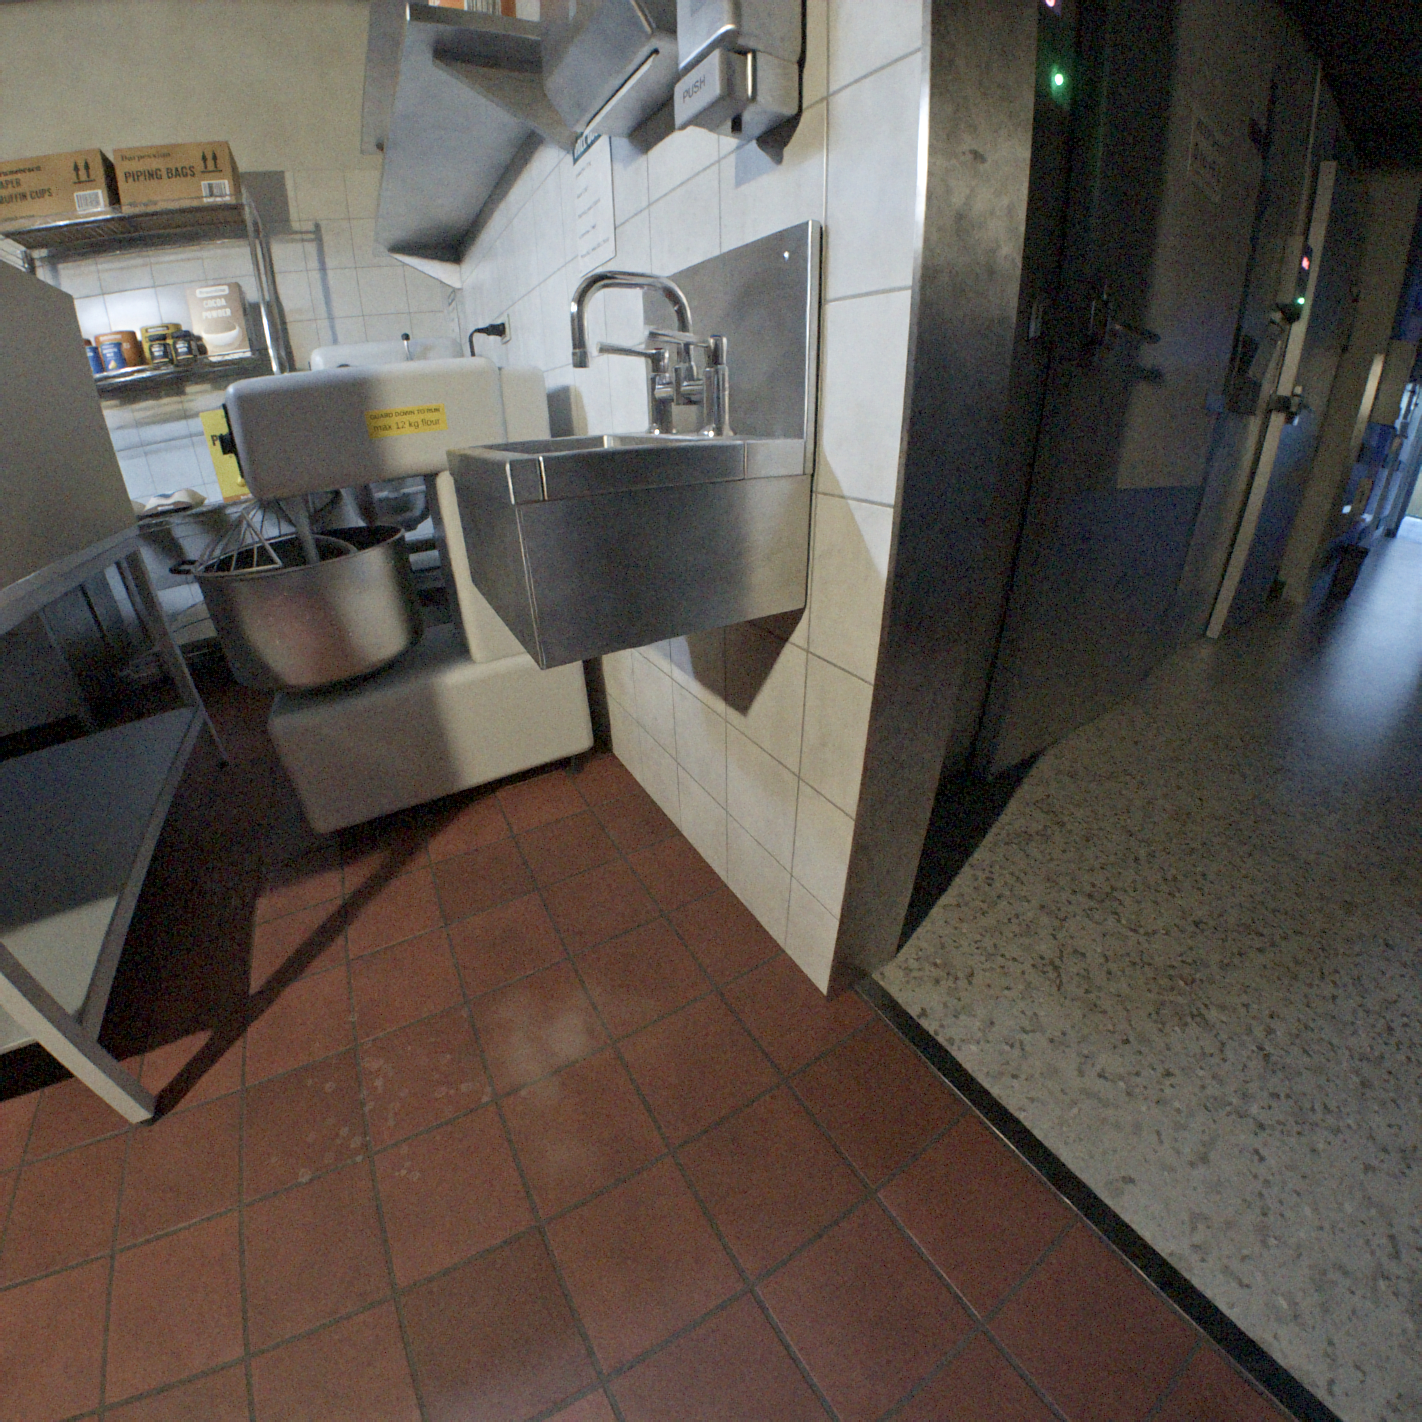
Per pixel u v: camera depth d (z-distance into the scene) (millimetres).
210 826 1322
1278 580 2973
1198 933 986
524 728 1377
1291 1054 741
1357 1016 771
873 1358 497
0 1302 415
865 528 585
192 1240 549
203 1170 631
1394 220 1862
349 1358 473
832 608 667
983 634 1266
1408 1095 633
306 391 865
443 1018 897
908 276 444
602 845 1289
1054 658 1365
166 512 1732
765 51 415
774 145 509
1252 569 2275
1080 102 749
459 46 675
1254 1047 765
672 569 583
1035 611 1218
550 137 831
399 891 1154
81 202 1189
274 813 1378
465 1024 890
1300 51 1083
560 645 552
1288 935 949
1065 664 1417
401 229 1481
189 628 1903
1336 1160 586
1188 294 1080
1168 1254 543
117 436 1755
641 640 599
